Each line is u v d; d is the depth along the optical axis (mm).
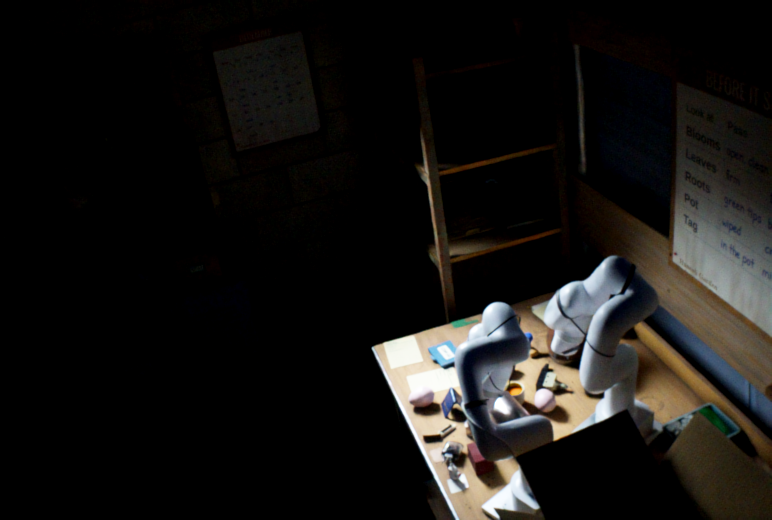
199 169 2492
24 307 3073
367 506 2883
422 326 3190
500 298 2704
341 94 3078
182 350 2867
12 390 3234
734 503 1074
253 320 2899
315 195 3254
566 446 1265
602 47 1977
